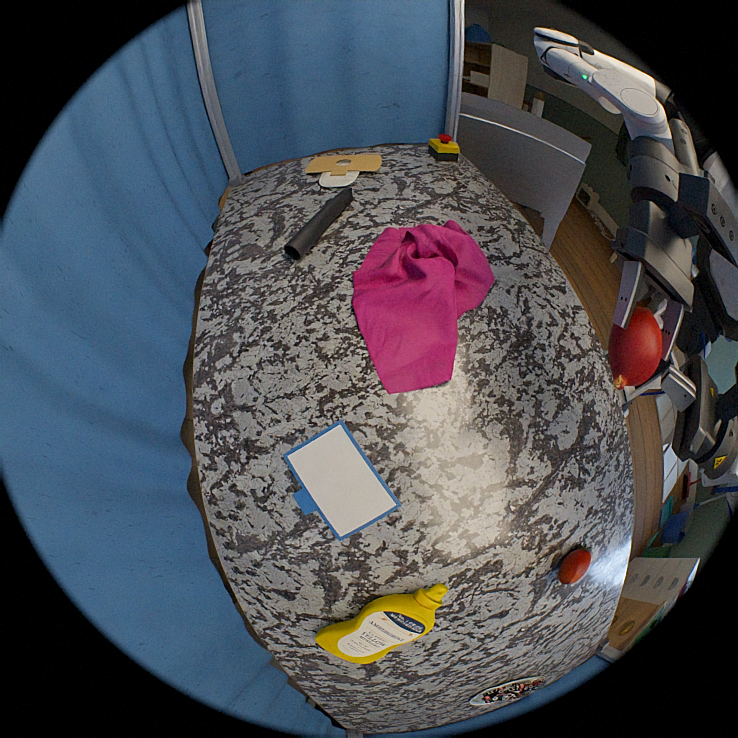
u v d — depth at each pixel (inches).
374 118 22.74
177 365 14.35
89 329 6.09
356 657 5.58
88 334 5.96
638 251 4.46
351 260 17.84
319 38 10.07
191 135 13.95
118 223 7.39
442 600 8.96
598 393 13.28
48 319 2.95
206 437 13.07
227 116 16.85
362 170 22.39
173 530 7.88
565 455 11.95
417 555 10.42
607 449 11.61
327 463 12.30
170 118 8.71
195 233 17.82
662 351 5.23
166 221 12.75
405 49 12.85
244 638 6.11
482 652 5.88
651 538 19.84
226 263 18.51
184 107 10.39
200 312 16.68
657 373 12.53
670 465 29.25
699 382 3.29
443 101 20.92
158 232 12.26
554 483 11.34
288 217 20.34
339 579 9.86
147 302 11.09
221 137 18.26
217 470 12.29
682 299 3.69
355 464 12.26
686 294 3.42
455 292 14.77
